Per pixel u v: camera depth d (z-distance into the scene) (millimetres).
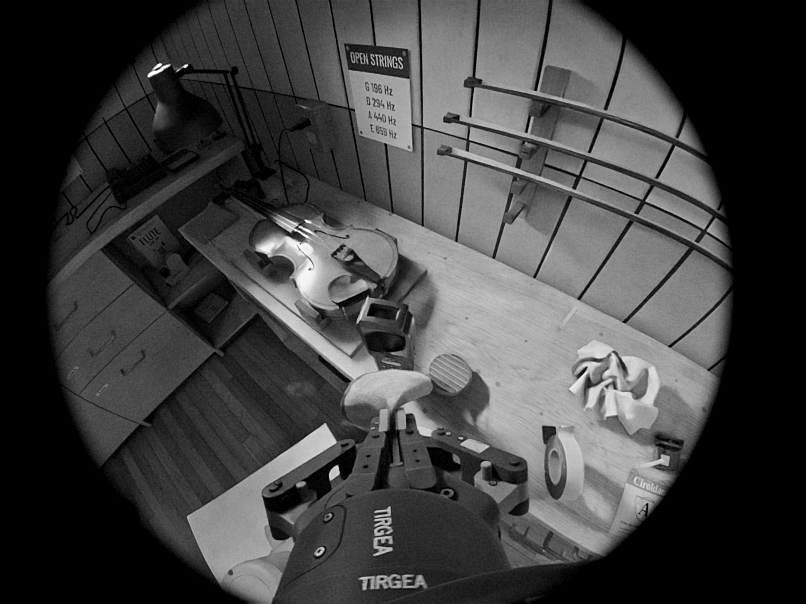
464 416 473
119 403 1124
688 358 490
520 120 431
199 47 818
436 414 479
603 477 395
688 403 432
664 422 424
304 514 114
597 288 543
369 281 550
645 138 334
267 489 130
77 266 787
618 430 430
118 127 977
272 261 628
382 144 653
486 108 452
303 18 531
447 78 456
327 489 148
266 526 446
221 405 1381
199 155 1021
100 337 962
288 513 123
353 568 60
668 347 497
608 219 443
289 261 625
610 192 414
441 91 479
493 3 337
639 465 394
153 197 901
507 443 442
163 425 1335
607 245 473
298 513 123
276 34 605
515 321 564
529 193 490
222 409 1369
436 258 675
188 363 1352
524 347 532
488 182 548
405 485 127
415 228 739
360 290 514
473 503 109
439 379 482
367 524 74
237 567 297
